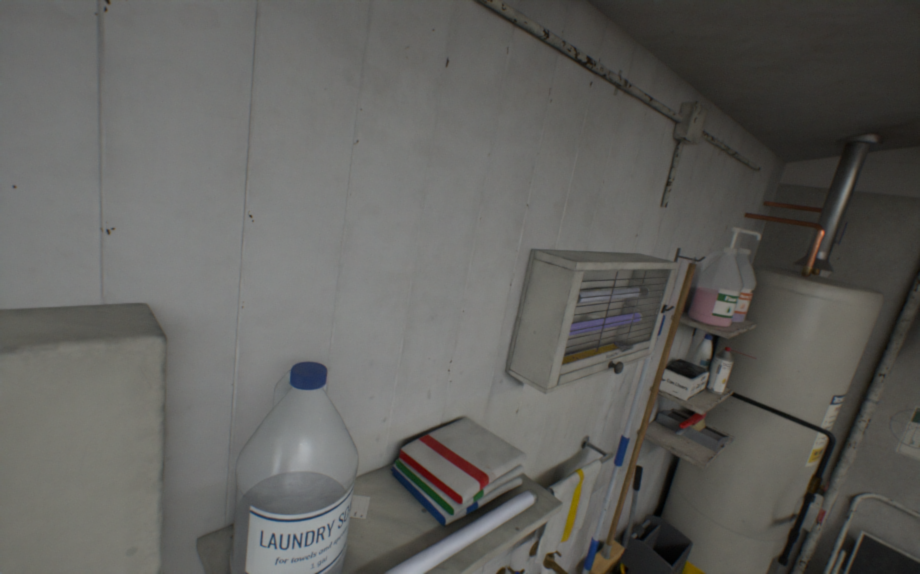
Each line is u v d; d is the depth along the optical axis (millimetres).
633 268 1077
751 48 1055
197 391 570
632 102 1087
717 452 1761
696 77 1223
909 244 1936
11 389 359
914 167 1917
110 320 434
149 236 487
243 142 524
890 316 1986
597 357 1082
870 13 902
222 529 644
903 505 1970
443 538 700
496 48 746
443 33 668
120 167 453
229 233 542
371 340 741
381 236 696
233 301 569
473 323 911
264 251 578
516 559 1384
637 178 1216
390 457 855
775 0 861
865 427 2026
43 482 392
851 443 2057
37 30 388
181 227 506
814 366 1770
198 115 486
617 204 1181
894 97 1353
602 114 1014
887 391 2001
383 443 831
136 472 442
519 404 1129
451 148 741
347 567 620
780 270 1935
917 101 1384
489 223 858
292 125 557
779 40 1015
